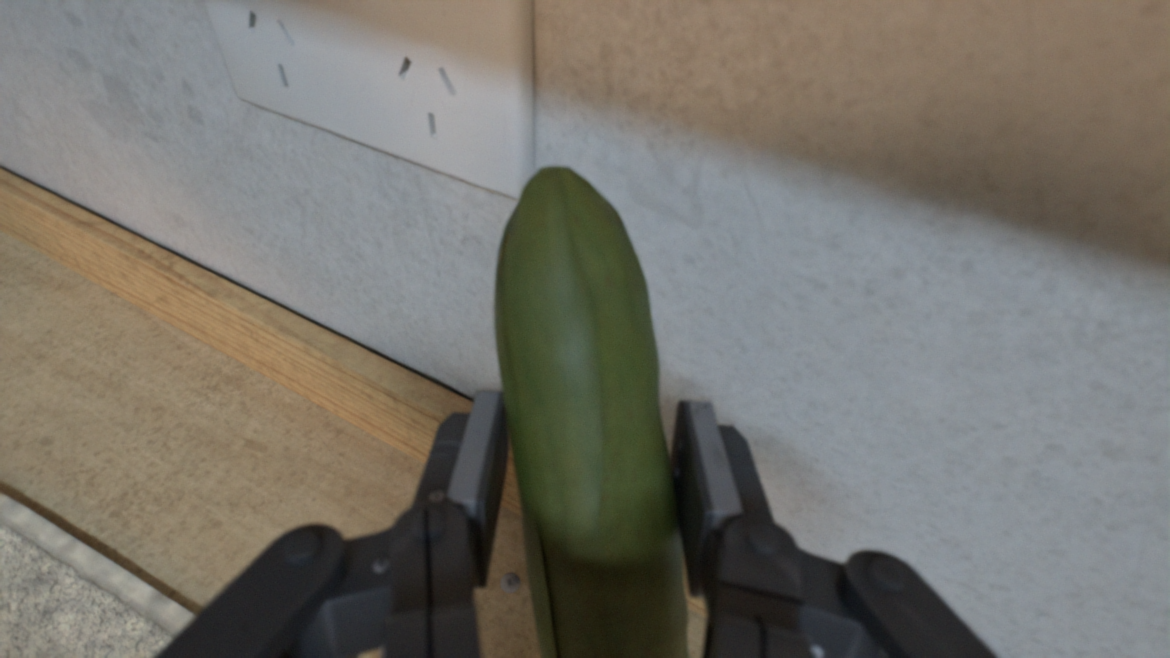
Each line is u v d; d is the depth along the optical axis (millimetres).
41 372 338
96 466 300
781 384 185
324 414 326
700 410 139
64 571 260
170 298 338
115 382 335
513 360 126
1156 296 123
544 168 129
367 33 169
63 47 269
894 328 156
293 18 179
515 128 164
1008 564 185
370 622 103
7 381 333
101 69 265
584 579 129
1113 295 127
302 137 226
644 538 130
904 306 151
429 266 236
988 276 137
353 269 263
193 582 264
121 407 324
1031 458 159
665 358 203
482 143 173
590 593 130
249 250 299
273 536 279
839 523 211
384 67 173
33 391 329
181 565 268
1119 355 133
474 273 225
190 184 288
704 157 153
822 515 212
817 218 148
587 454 124
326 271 276
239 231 292
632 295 124
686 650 146
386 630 83
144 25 231
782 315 170
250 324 306
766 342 178
